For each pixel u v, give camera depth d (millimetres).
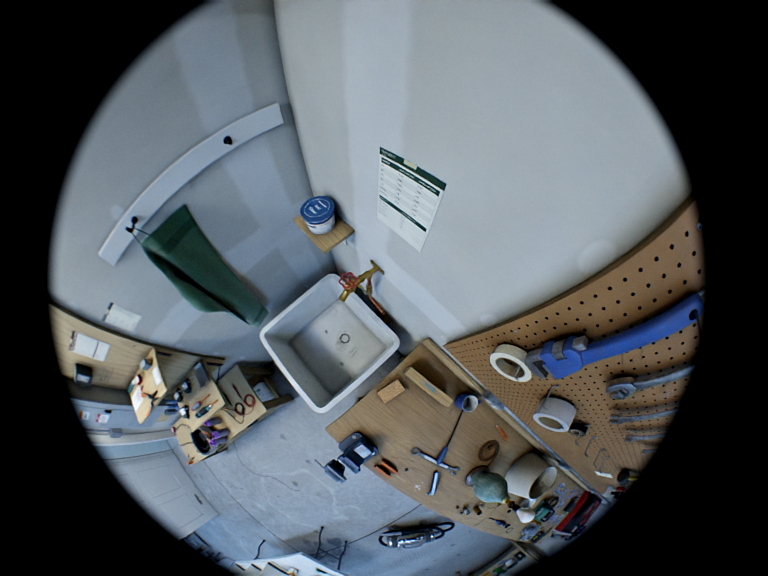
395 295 802
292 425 1382
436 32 92
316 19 121
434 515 932
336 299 1338
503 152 171
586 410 212
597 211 114
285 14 110
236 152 388
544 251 208
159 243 303
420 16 78
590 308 157
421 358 859
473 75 120
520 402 464
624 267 95
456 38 88
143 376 372
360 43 150
